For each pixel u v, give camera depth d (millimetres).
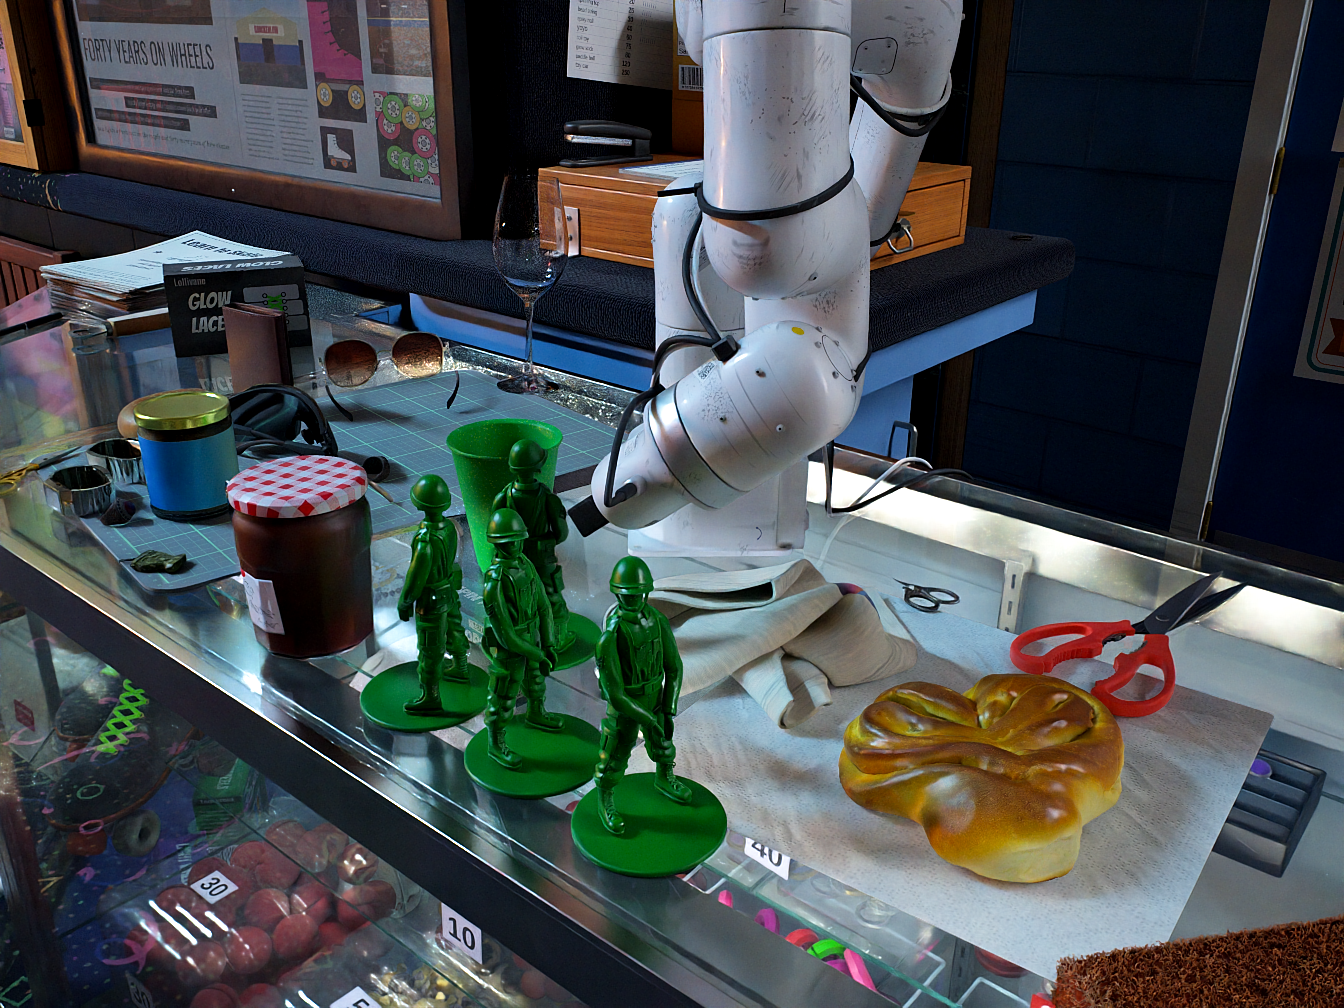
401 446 1135
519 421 897
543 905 566
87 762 1422
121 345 2700
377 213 1789
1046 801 575
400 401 1263
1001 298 1579
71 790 1382
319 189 1878
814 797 640
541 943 579
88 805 1380
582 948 557
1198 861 594
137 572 880
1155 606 952
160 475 948
